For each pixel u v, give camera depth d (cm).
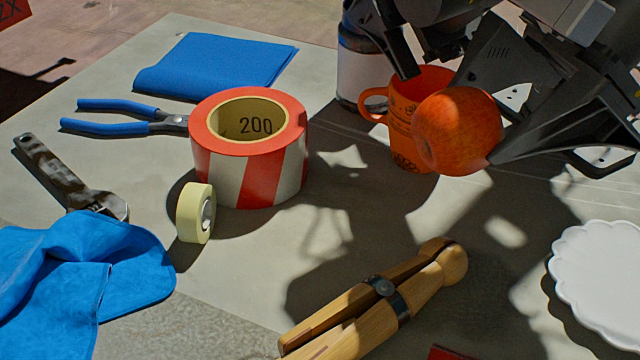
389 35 52.6
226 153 50.7
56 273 47.2
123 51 79.2
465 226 53.9
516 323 45.6
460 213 55.2
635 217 55.0
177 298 47.3
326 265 50.1
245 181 52.5
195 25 85.5
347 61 63.3
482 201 56.5
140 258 50.1
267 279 48.9
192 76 70.6
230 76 73.1
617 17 36.5
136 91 71.4
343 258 50.7
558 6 31.6
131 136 64.3
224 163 51.4
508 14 294.5
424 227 53.7
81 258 49.0
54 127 65.5
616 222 52.3
